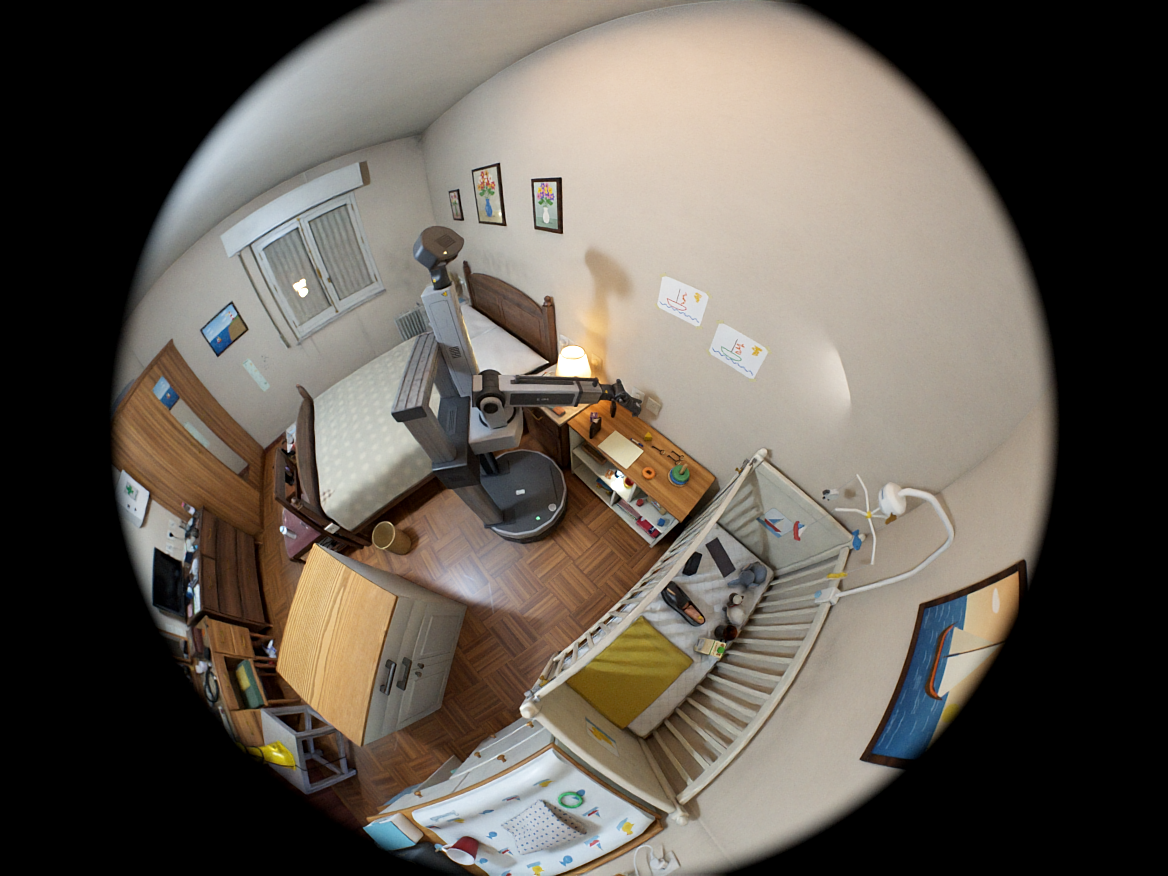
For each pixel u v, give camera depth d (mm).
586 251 1140
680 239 787
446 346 917
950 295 208
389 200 1709
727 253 697
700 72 301
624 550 1646
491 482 1673
